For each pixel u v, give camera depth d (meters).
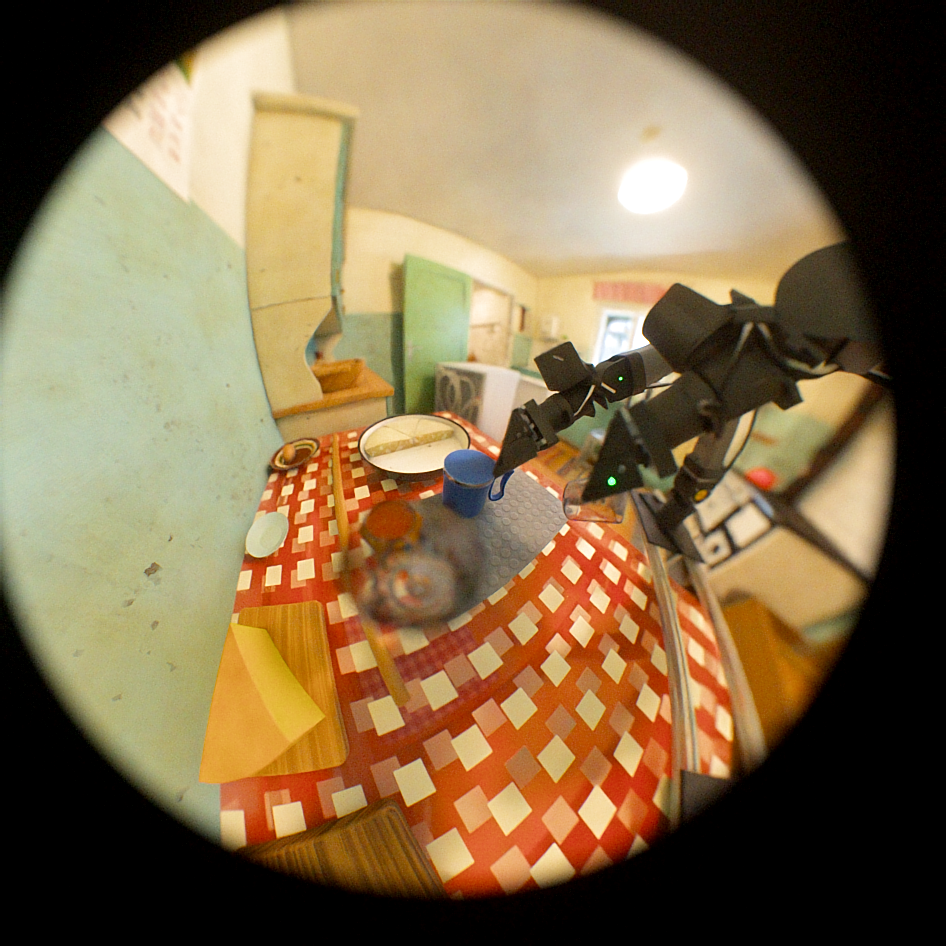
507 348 2.357
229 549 0.136
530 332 2.392
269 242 0.173
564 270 1.383
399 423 0.533
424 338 1.577
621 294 0.966
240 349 0.242
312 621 0.107
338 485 0.313
